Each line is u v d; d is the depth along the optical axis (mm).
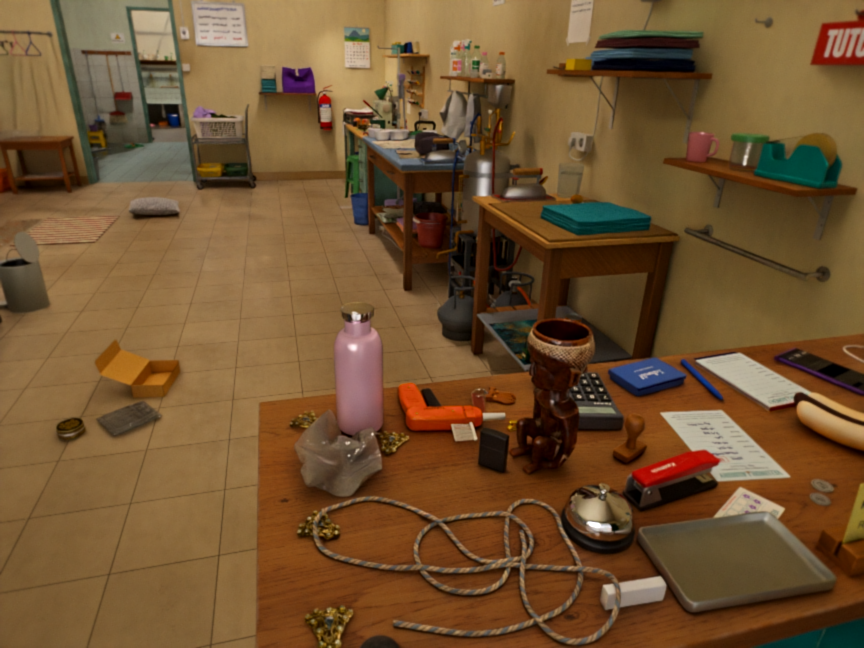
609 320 2635
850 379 1011
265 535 658
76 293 3602
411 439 834
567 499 725
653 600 586
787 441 851
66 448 2171
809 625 587
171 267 4095
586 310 2829
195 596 1584
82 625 1495
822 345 1158
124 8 9342
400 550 642
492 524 682
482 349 2954
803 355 1093
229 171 6650
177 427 2312
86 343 2974
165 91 12545
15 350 2885
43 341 2983
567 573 618
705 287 2019
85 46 9412
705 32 1919
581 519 649
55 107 6343
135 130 10079
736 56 1802
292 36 6655
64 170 6178
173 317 3300
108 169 7661
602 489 654
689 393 972
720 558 638
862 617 610
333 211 5767
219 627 1499
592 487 683
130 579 1631
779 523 673
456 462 788
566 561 633
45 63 6161
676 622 566
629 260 2132
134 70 9719
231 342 3023
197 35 6404
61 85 6276
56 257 4241
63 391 2541
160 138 10815
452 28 4442
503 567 624
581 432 860
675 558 637
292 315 3365
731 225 1880
